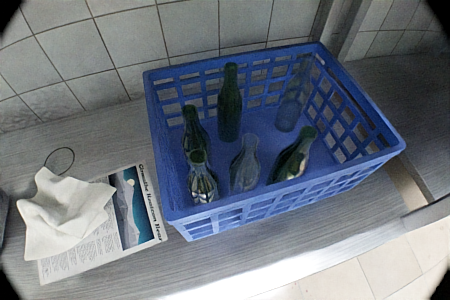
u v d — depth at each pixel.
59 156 0.556
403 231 0.458
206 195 0.500
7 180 0.516
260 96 0.585
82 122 0.615
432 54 0.823
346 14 0.631
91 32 0.484
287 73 0.542
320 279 0.585
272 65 0.505
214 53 0.639
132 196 0.502
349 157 0.485
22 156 0.555
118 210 0.484
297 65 0.770
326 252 0.441
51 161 0.548
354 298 0.555
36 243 0.437
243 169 0.535
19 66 0.482
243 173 0.529
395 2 0.621
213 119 0.608
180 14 0.515
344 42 0.643
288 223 0.473
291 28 0.633
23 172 0.530
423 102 0.672
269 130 0.596
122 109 0.640
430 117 0.638
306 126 0.604
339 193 0.509
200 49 0.615
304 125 0.606
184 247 0.447
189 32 0.562
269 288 0.408
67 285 0.399
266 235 0.460
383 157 0.340
